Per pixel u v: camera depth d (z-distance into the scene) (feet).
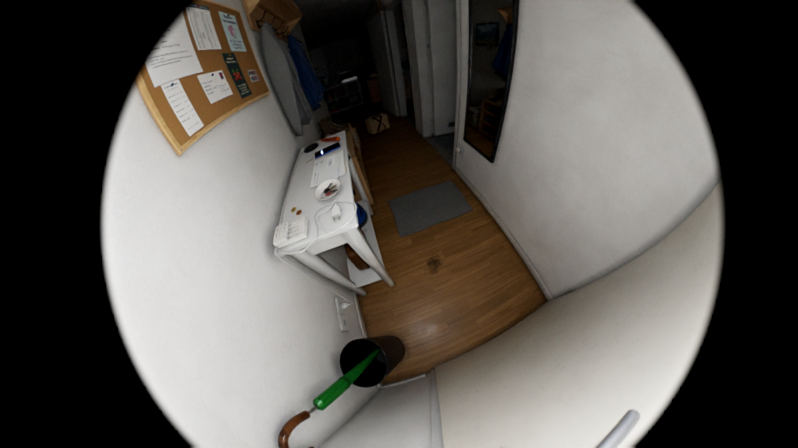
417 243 4.323
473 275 3.672
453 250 4.102
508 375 1.059
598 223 1.596
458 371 1.824
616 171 1.125
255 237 1.253
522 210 3.303
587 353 0.590
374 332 3.139
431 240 4.332
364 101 14.078
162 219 0.306
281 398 0.661
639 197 0.880
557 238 2.509
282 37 1.908
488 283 3.512
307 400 0.876
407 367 2.666
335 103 13.242
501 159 3.389
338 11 4.806
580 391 0.352
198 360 0.269
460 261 3.913
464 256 3.975
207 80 0.488
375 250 3.580
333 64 15.344
